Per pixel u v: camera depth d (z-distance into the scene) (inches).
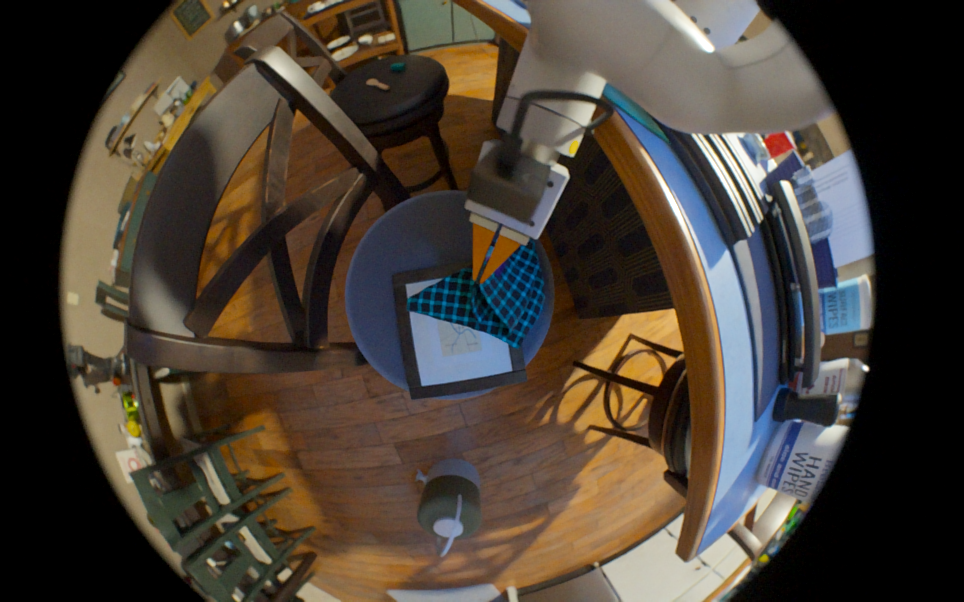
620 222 23.11
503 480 35.48
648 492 32.65
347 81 21.07
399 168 47.15
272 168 8.11
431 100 21.39
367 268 16.37
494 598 25.70
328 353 12.63
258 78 5.04
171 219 4.06
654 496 32.10
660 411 18.22
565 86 4.62
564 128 5.53
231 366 6.48
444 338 14.88
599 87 4.68
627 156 7.11
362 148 12.14
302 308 11.82
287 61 5.50
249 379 38.34
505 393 38.89
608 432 30.96
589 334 40.63
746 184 5.05
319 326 12.97
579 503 33.57
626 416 37.31
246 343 7.78
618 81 3.13
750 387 4.72
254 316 41.16
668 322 40.75
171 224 4.10
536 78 4.78
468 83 53.19
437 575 28.89
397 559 30.04
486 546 31.60
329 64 18.94
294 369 10.04
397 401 38.57
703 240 5.90
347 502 33.60
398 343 15.37
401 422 37.83
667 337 40.14
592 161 23.77
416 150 48.09
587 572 25.04
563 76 4.44
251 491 22.87
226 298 6.91
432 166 47.13
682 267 6.24
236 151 6.17
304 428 36.88
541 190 4.61
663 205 6.34
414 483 35.30
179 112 22.19
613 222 24.36
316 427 37.07
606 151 8.14
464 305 14.93
